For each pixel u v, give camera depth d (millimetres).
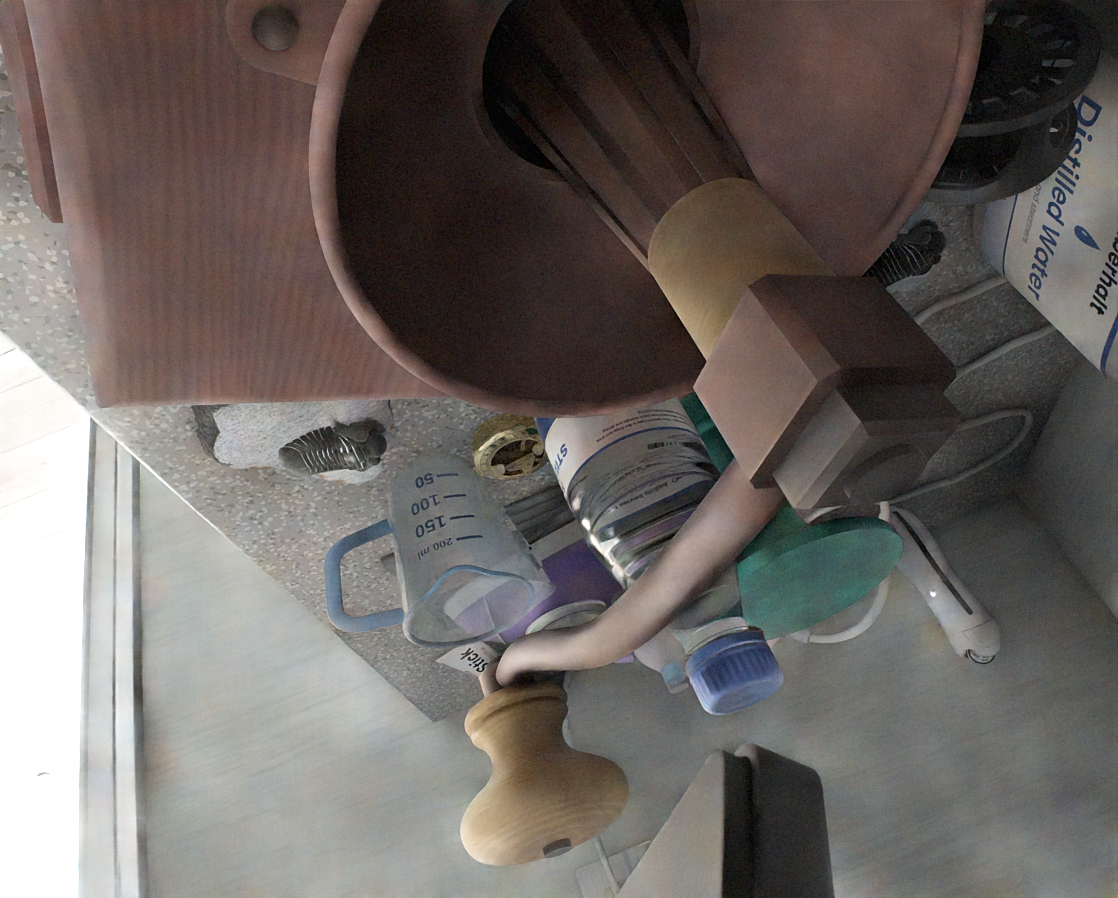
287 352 196
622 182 129
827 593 399
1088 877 617
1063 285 397
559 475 346
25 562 1732
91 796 809
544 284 183
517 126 185
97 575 968
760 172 179
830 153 170
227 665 872
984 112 296
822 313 99
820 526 351
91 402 364
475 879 704
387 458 456
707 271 113
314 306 188
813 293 102
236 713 838
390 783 766
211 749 821
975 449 685
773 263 108
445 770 762
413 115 149
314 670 848
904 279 441
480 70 155
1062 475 723
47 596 1840
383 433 405
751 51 164
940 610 659
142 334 180
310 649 863
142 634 916
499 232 176
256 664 866
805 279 104
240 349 191
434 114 154
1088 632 720
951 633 649
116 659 892
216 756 815
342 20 103
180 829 779
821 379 92
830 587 394
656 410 331
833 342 95
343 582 538
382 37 128
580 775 196
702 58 168
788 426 98
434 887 707
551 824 193
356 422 392
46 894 2259
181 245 167
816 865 52
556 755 203
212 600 924
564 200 182
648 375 186
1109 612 726
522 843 196
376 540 514
